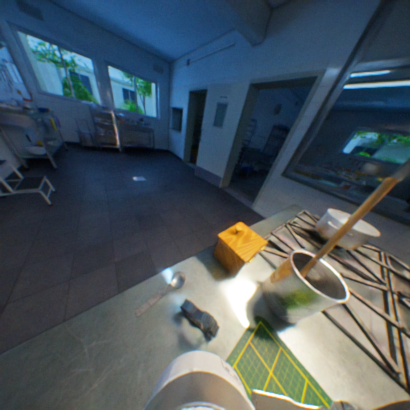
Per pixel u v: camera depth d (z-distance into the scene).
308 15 1.408
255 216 2.323
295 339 0.270
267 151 5.011
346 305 0.345
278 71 1.731
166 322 0.252
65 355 0.197
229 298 0.311
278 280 0.289
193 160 5.006
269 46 1.758
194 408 0.052
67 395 0.171
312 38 1.418
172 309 0.271
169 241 1.465
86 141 3.524
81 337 0.215
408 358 0.279
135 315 0.252
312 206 1.722
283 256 0.454
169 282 0.315
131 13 2.292
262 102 3.451
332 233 0.573
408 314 0.426
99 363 0.197
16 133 2.133
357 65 1.289
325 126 4.922
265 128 4.144
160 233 1.539
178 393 0.059
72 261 1.085
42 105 3.042
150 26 2.514
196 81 3.114
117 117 3.783
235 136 2.499
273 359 0.237
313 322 0.304
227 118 2.439
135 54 3.441
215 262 0.388
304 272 0.296
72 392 0.174
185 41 2.724
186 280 0.327
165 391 0.063
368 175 4.312
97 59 3.134
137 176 2.760
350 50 1.232
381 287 0.420
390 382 0.244
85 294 0.919
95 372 0.190
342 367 0.248
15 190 1.324
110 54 3.205
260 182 4.264
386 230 1.269
